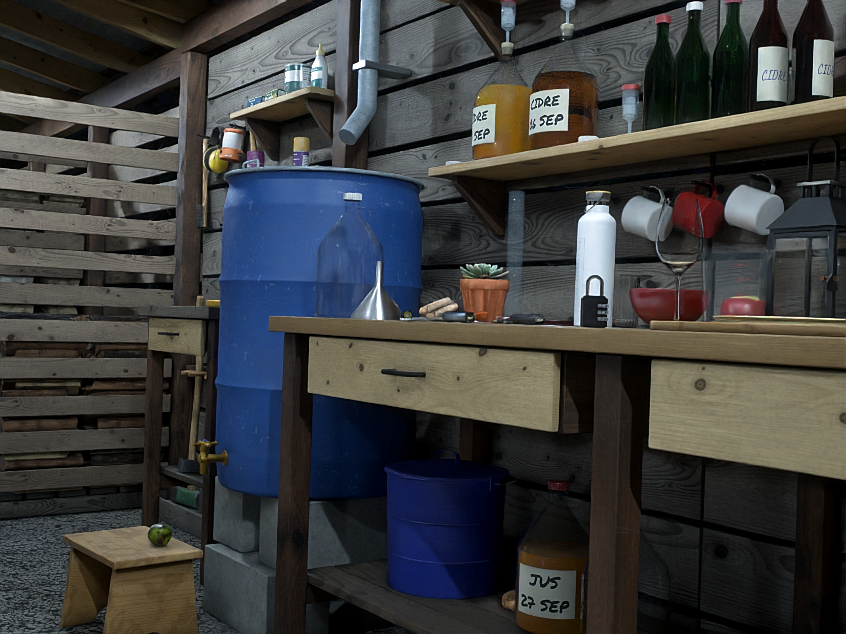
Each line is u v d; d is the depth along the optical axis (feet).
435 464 7.595
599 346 4.976
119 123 13.789
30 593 9.845
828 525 6.072
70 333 13.461
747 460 4.296
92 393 13.742
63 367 13.416
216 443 8.817
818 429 4.027
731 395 4.371
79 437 13.559
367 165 10.831
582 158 7.531
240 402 8.708
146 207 16.245
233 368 8.790
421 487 7.318
